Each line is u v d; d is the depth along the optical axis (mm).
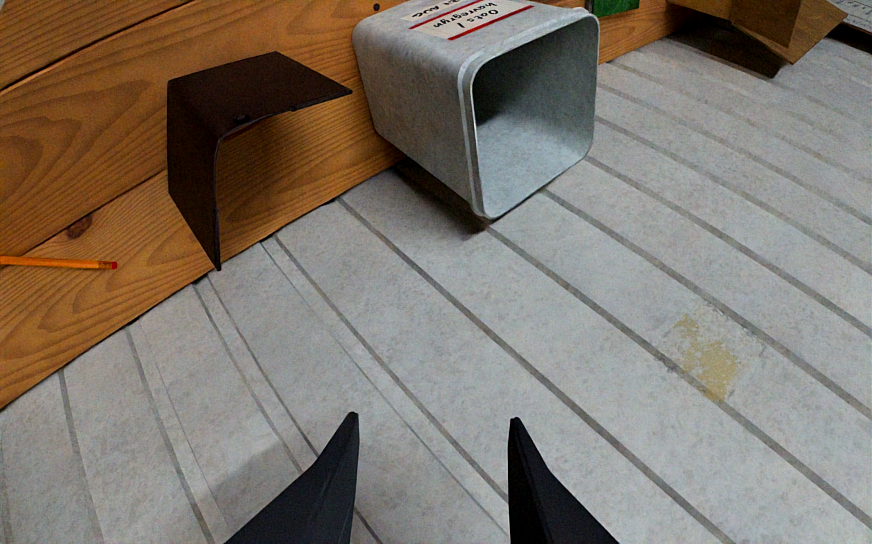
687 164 542
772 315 387
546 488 118
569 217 500
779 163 529
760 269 431
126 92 331
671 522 296
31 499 326
